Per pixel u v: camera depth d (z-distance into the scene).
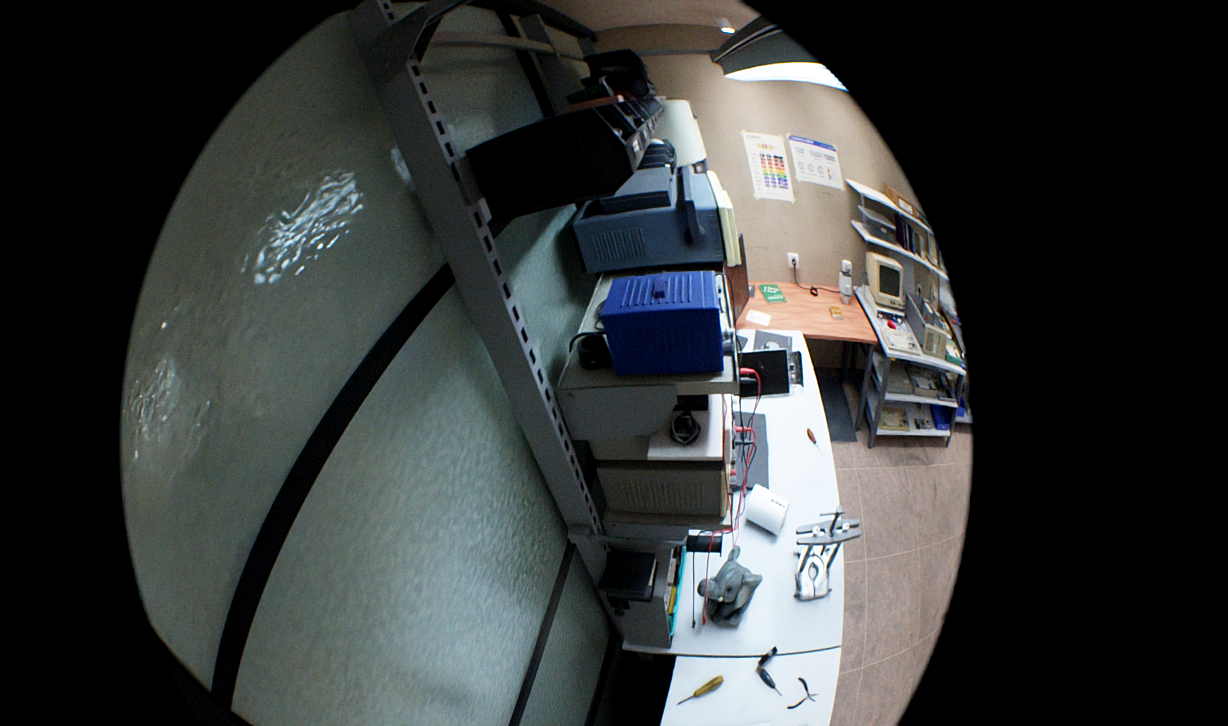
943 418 1.200
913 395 1.294
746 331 1.819
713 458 0.548
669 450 0.585
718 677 0.890
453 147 0.370
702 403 0.609
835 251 1.630
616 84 0.759
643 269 0.788
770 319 1.837
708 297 0.459
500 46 0.450
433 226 0.435
